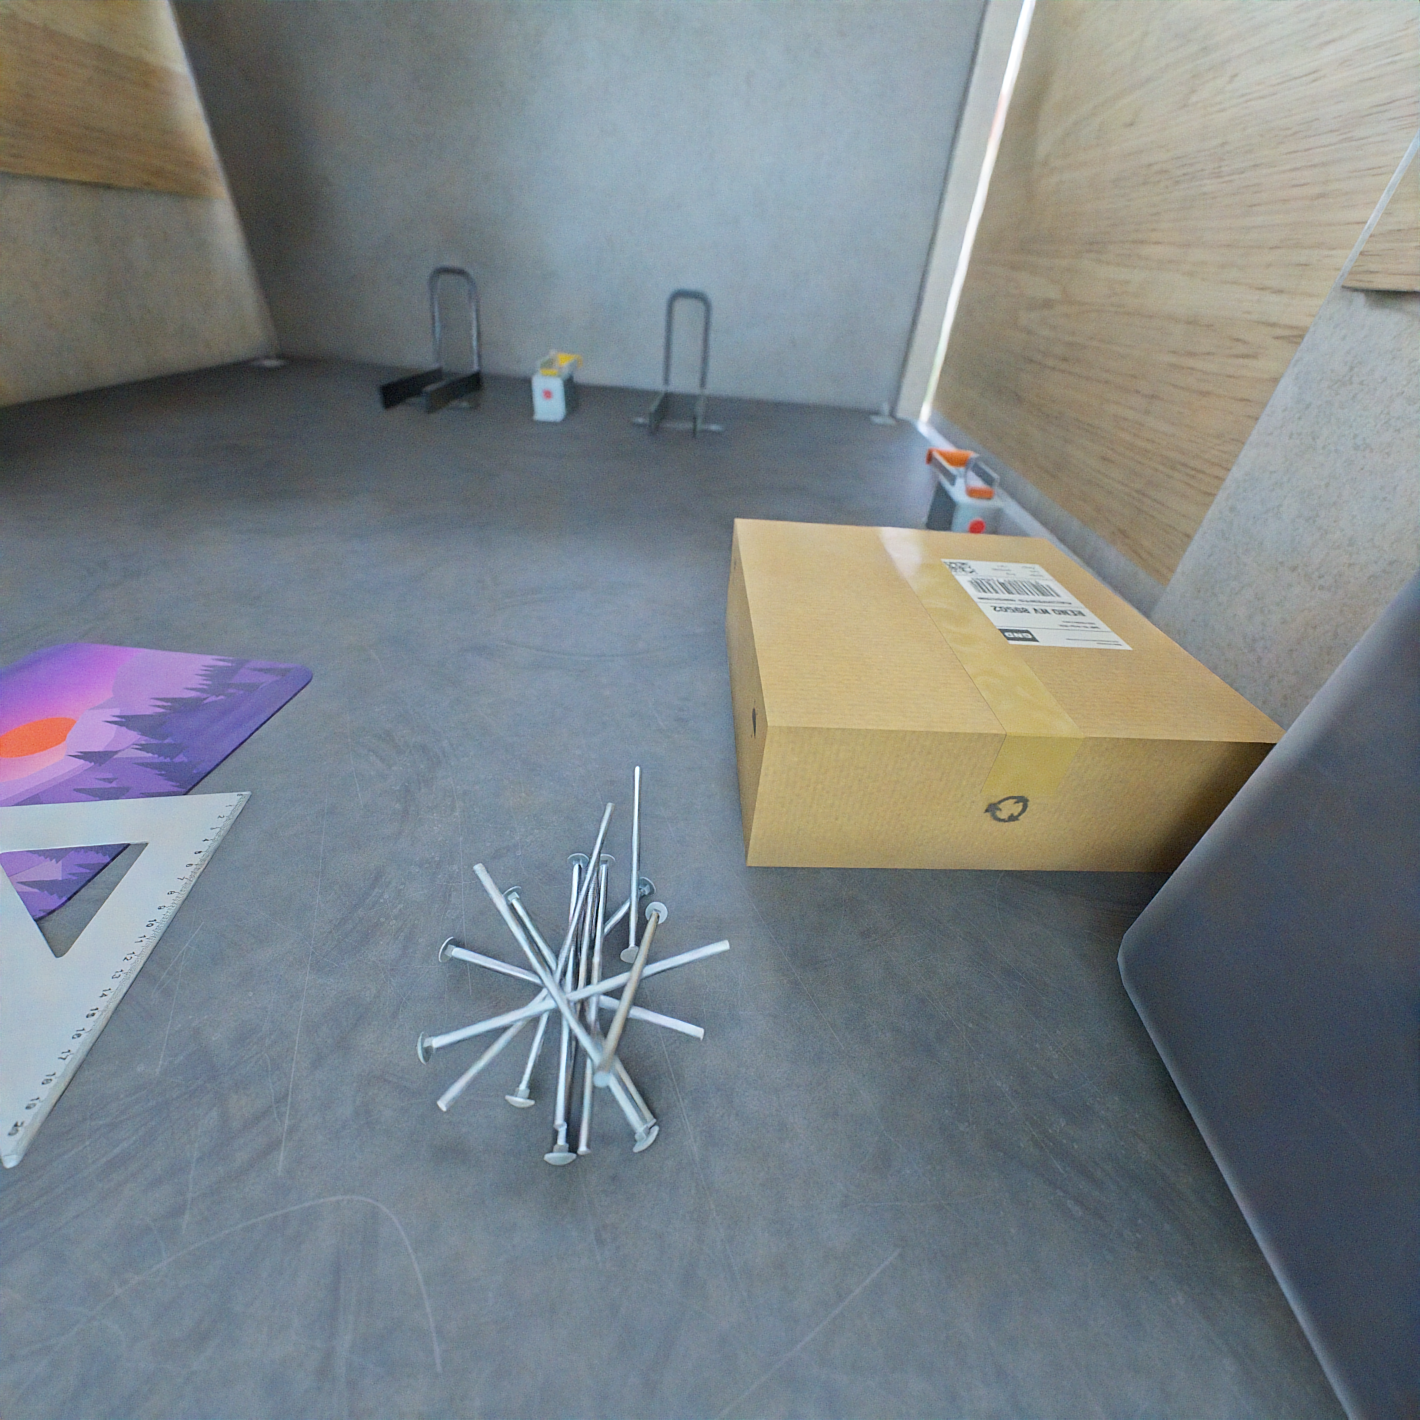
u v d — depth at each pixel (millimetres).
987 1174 278
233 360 1651
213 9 1377
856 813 383
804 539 573
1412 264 452
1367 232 501
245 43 1408
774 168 1514
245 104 1468
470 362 1782
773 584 487
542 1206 256
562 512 923
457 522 858
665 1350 226
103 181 1270
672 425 1440
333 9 1373
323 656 567
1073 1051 327
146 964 325
